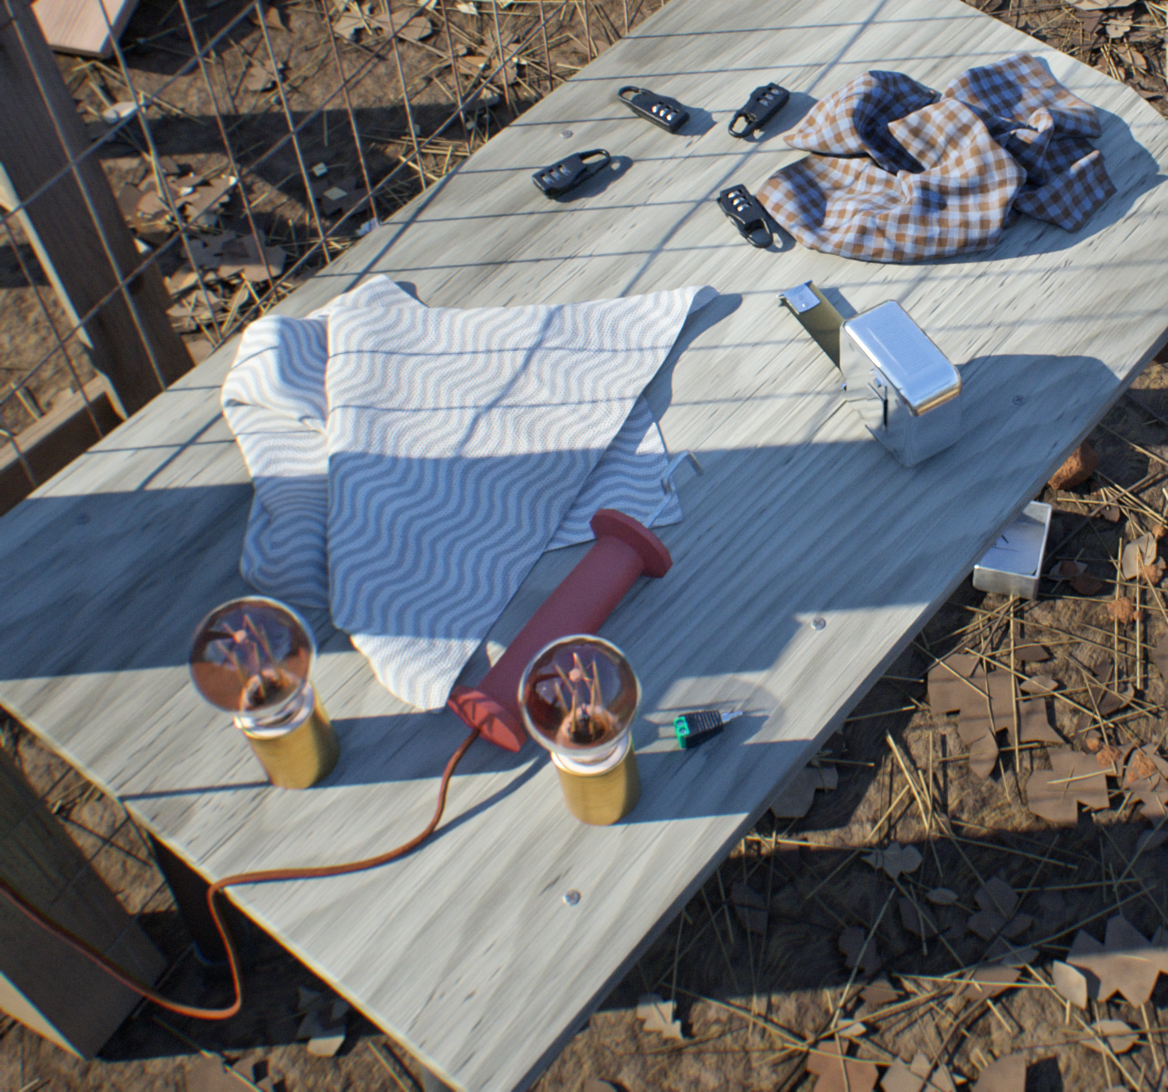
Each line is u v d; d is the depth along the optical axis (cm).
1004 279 123.4
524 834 97.6
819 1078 147.8
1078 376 118.5
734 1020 151.0
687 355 118.3
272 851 96.4
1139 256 125.2
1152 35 227.8
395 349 115.3
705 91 133.7
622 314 119.0
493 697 97.9
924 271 123.6
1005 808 163.7
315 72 219.0
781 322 120.3
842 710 103.3
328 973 92.6
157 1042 148.0
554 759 94.1
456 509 109.6
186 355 173.5
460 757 97.9
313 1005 149.9
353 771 99.4
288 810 97.9
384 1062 147.2
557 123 131.0
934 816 162.2
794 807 162.3
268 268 125.9
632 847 97.3
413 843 96.6
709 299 120.8
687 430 114.6
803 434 114.7
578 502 110.7
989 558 179.2
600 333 118.2
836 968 154.1
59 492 109.8
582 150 129.4
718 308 120.9
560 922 94.6
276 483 110.2
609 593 103.2
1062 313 121.8
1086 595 177.6
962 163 124.0
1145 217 127.5
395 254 122.7
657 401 115.9
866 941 154.8
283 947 153.2
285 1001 150.4
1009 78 134.7
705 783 99.8
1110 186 128.5
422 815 98.0
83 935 138.5
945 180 123.5
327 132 212.9
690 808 98.8
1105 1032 151.0
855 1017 151.6
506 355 116.1
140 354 163.5
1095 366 119.1
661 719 102.1
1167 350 156.8
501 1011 91.7
